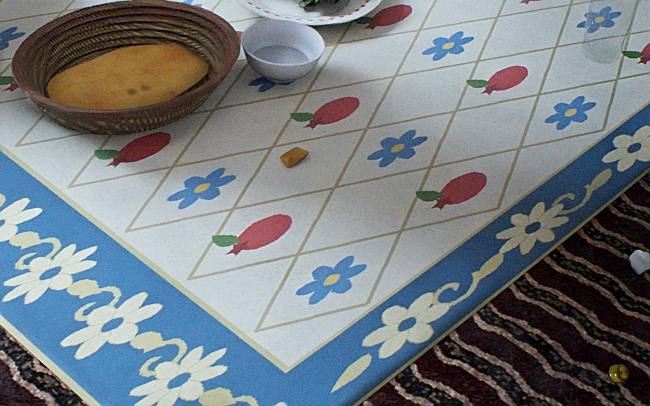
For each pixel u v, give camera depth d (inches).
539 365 49.89
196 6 65.80
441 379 49.20
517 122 62.69
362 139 61.16
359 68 65.97
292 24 65.77
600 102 64.35
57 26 64.28
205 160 59.50
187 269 53.64
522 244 55.51
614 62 67.38
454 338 50.96
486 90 64.81
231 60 62.11
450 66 66.43
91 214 56.22
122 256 54.14
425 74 65.74
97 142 60.30
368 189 58.19
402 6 71.04
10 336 50.33
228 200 57.26
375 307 52.18
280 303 52.21
